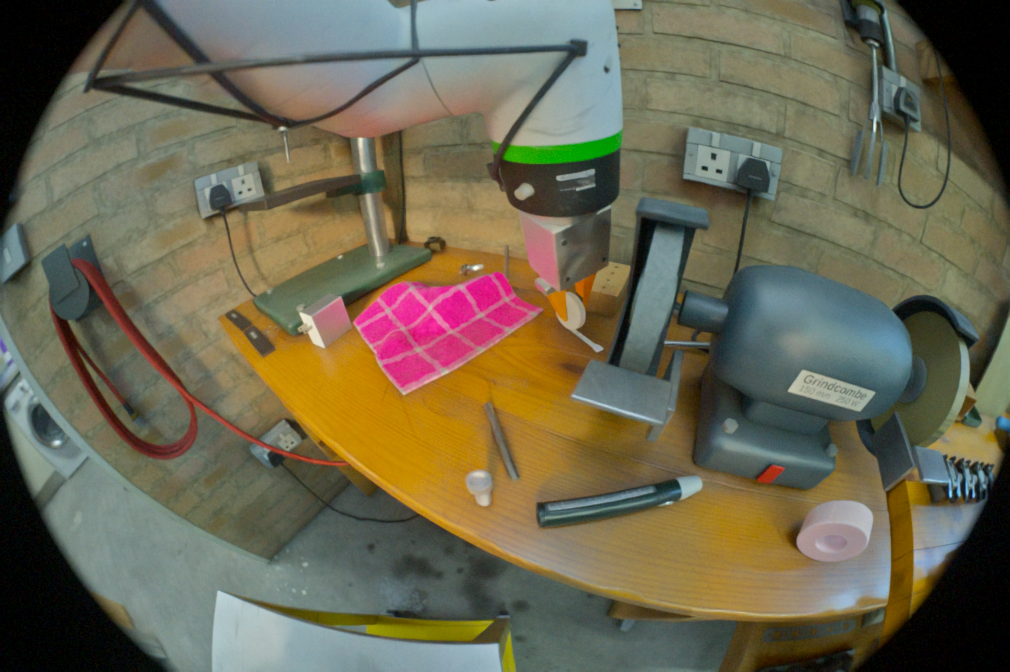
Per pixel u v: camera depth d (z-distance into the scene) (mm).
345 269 554
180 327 404
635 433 267
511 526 195
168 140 257
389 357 356
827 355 134
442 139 569
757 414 200
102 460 187
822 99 201
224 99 319
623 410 169
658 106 358
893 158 164
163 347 369
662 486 195
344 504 902
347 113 141
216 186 366
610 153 191
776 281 166
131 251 268
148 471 304
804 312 144
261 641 105
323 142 585
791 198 322
